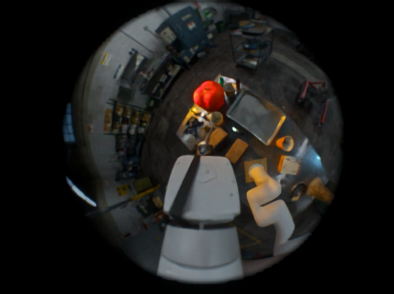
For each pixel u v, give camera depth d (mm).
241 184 525
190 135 731
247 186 502
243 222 1133
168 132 2097
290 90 739
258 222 151
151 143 2576
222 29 1025
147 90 1954
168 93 2186
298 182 283
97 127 1032
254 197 230
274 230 668
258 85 1070
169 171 2112
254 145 493
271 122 427
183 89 1884
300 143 306
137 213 2030
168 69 1694
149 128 2674
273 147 425
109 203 1232
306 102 569
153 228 1878
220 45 1319
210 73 1518
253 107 485
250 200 234
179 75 2005
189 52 1263
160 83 1911
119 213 1308
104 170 1783
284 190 346
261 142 469
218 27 935
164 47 1107
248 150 513
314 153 219
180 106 1906
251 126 500
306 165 261
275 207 149
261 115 461
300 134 305
